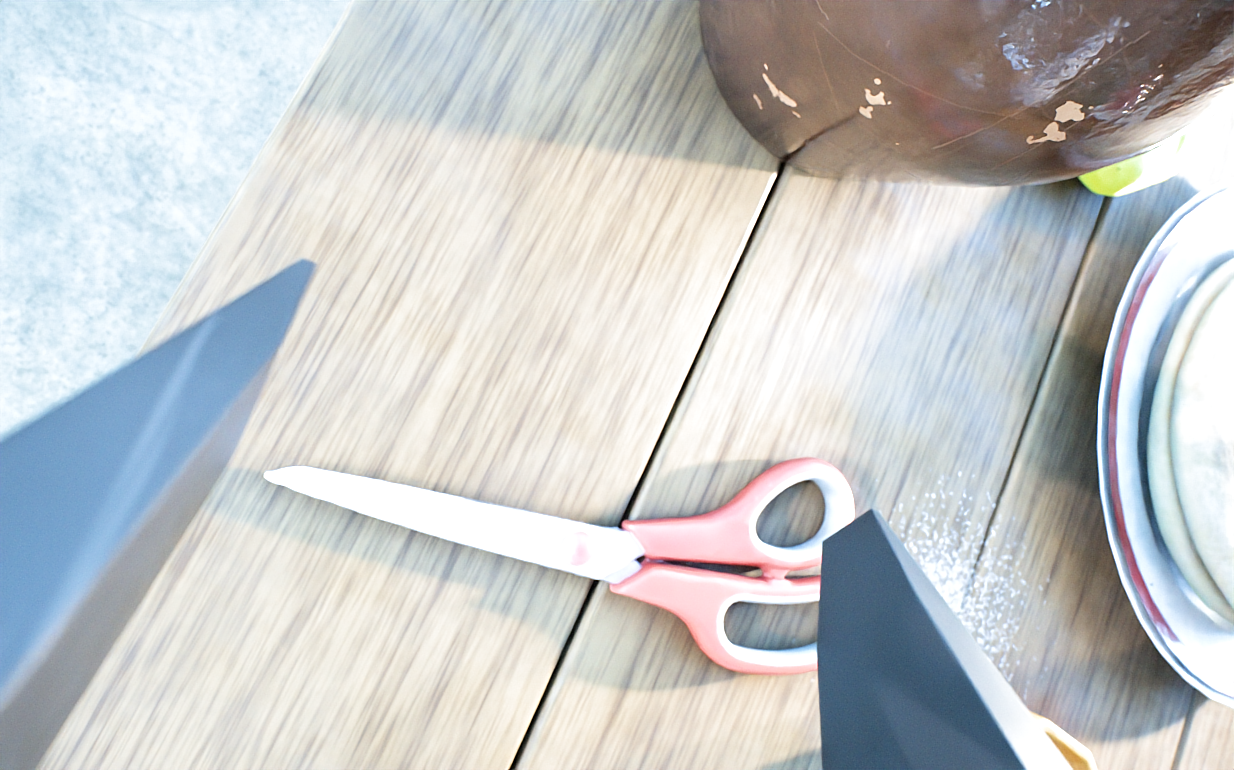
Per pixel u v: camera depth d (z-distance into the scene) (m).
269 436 0.219
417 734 0.233
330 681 0.224
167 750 0.208
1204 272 0.357
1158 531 0.351
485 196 0.244
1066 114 0.182
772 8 0.209
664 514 0.265
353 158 0.230
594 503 0.256
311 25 0.377
